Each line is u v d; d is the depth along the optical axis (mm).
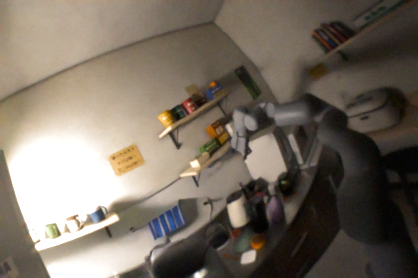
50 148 1114
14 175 1082
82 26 1003
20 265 290
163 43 1304
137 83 1191
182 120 827
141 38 1315
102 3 879
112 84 1219
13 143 1170
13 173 1088
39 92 1294
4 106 1304
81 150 1077
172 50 1262
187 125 1014
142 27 1190
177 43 1286
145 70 1223
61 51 1141
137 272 716
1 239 293
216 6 1104
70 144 1103
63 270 802
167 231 750
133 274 715
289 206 279
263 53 862
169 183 907
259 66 989
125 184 956
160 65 1221
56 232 772
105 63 1301
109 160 1023
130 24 1122
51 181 1033
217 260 151
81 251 839
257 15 705
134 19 1084
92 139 1092
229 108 989
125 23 1098
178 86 1129
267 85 962
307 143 350
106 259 797
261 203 386
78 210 942
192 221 782
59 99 1241
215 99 831
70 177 1024
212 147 829
